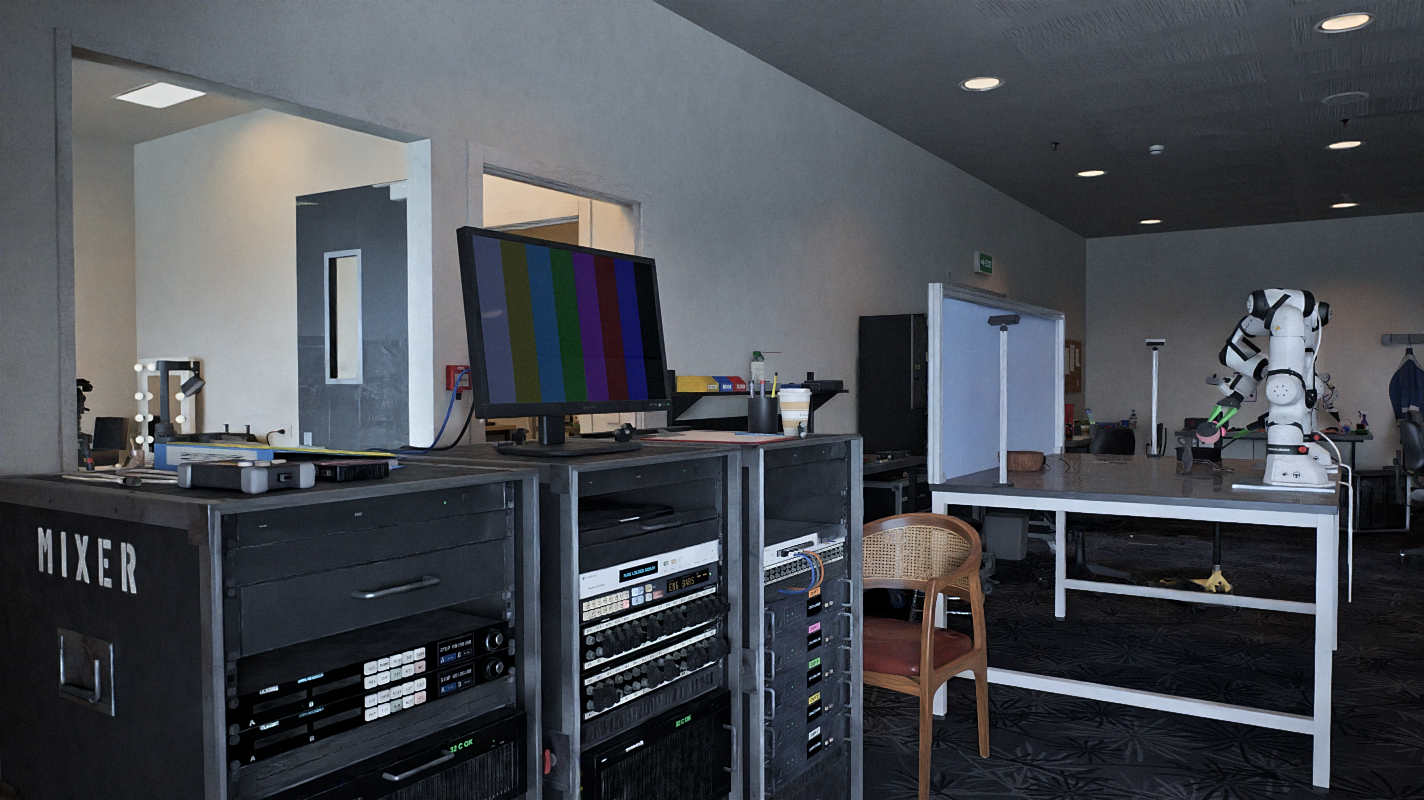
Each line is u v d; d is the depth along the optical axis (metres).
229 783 1.157
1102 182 8.377
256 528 1.183
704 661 1.948
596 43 4.047
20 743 1.406
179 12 2.598
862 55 5.112
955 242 7.766
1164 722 3.624
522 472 1.528
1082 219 10.282
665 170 4.465
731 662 2.085
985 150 7.215
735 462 2.068
